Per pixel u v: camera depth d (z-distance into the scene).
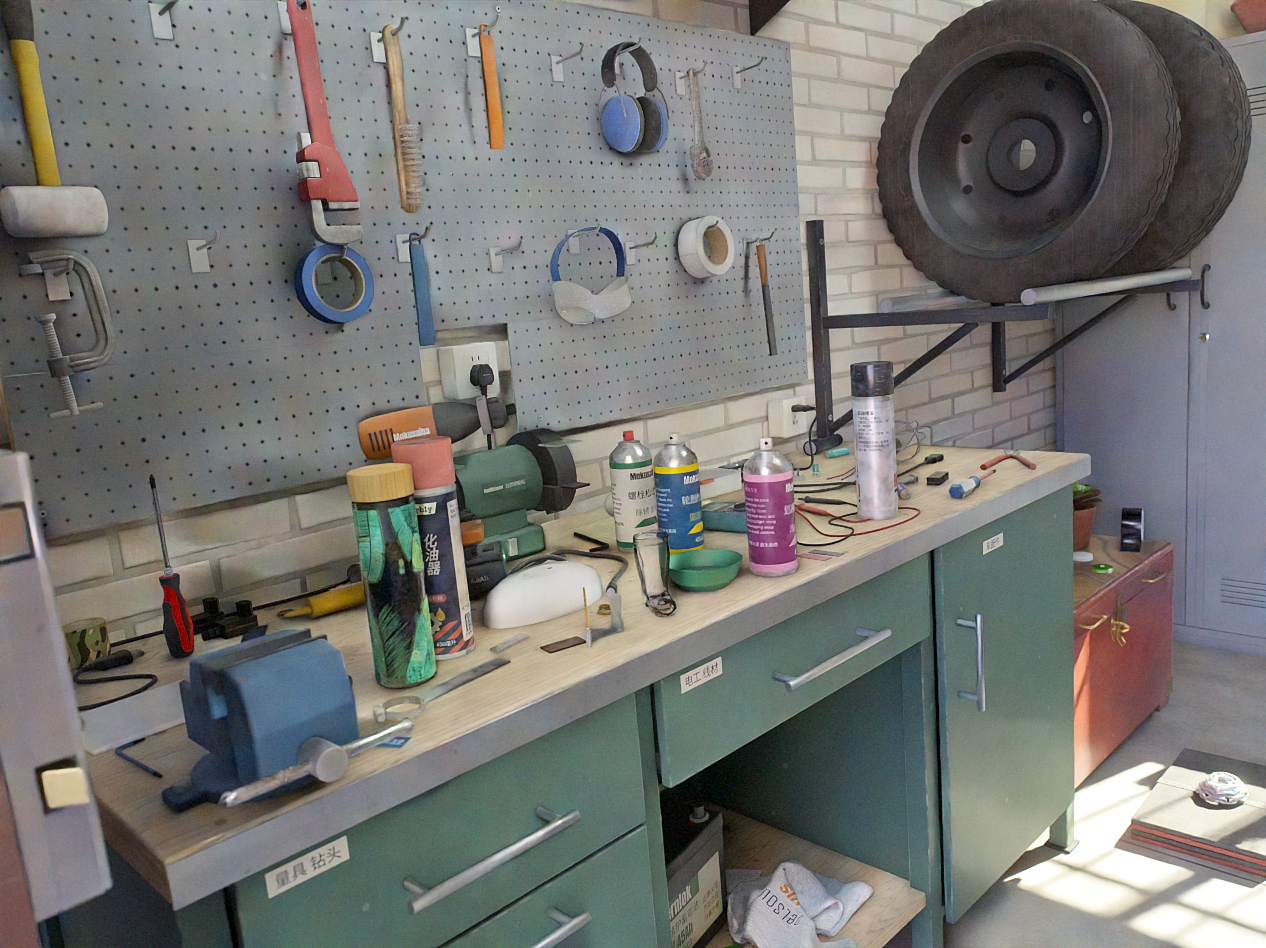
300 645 0.854
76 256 1.196
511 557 1.546
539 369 1.761
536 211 1.733
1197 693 2.827
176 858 0.770
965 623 1.656
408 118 1.496
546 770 1.047
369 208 1.509
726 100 2.061
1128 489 3.207
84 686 1.162
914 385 2.714
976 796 1.766
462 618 1.150
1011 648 1.826
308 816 0.843
